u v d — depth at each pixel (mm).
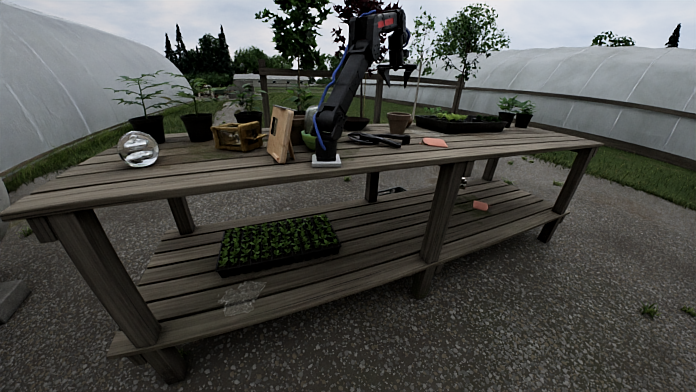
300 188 2227
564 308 1039
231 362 795
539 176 2845
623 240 1565
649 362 750
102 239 471
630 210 2038
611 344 847
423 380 771
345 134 1012
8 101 2173
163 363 649
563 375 757
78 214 407
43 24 3422
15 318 774
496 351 863
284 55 2641
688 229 1706
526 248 1481
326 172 582
